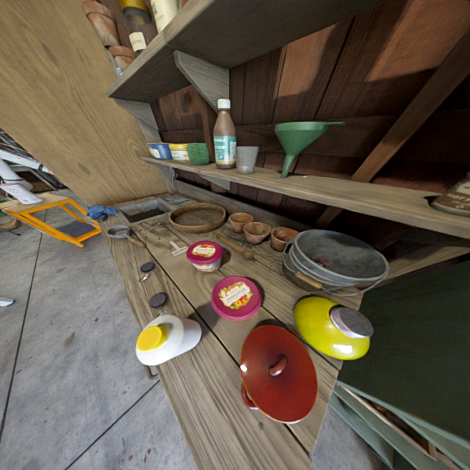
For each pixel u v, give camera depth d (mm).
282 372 206
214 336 295
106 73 616
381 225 397
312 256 471
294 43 303
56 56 522
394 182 328
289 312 336
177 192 1095
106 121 703
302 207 536
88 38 540
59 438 576
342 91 299
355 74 275
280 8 187
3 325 926
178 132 717
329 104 324
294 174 372
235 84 434
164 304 346
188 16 206
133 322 943
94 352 809
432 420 159
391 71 248
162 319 193
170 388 233
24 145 594
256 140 456
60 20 488
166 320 190
